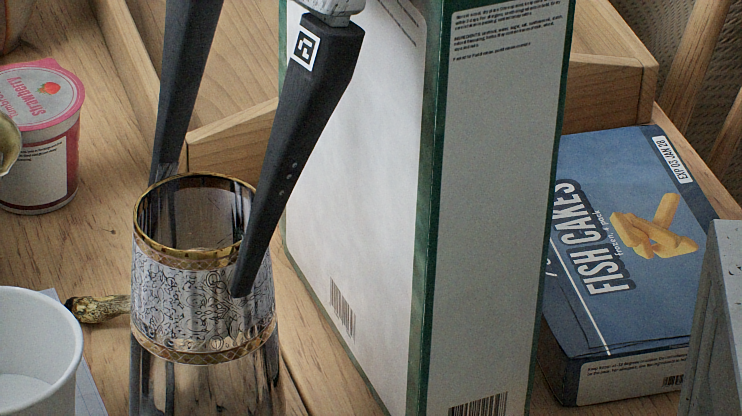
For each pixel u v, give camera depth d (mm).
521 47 836
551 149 881
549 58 847
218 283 873
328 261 1027
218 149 1117
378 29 879
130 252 1099
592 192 1097
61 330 974
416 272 905
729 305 776
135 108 1195
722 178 1534
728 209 1146
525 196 890
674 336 1001
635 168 1116
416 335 925
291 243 1083
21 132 1079
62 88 1109
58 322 973
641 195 1096
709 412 837
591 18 1249
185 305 878
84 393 1007
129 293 1071
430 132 849
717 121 1494
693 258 1053
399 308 939
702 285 833
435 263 893
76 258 1094
